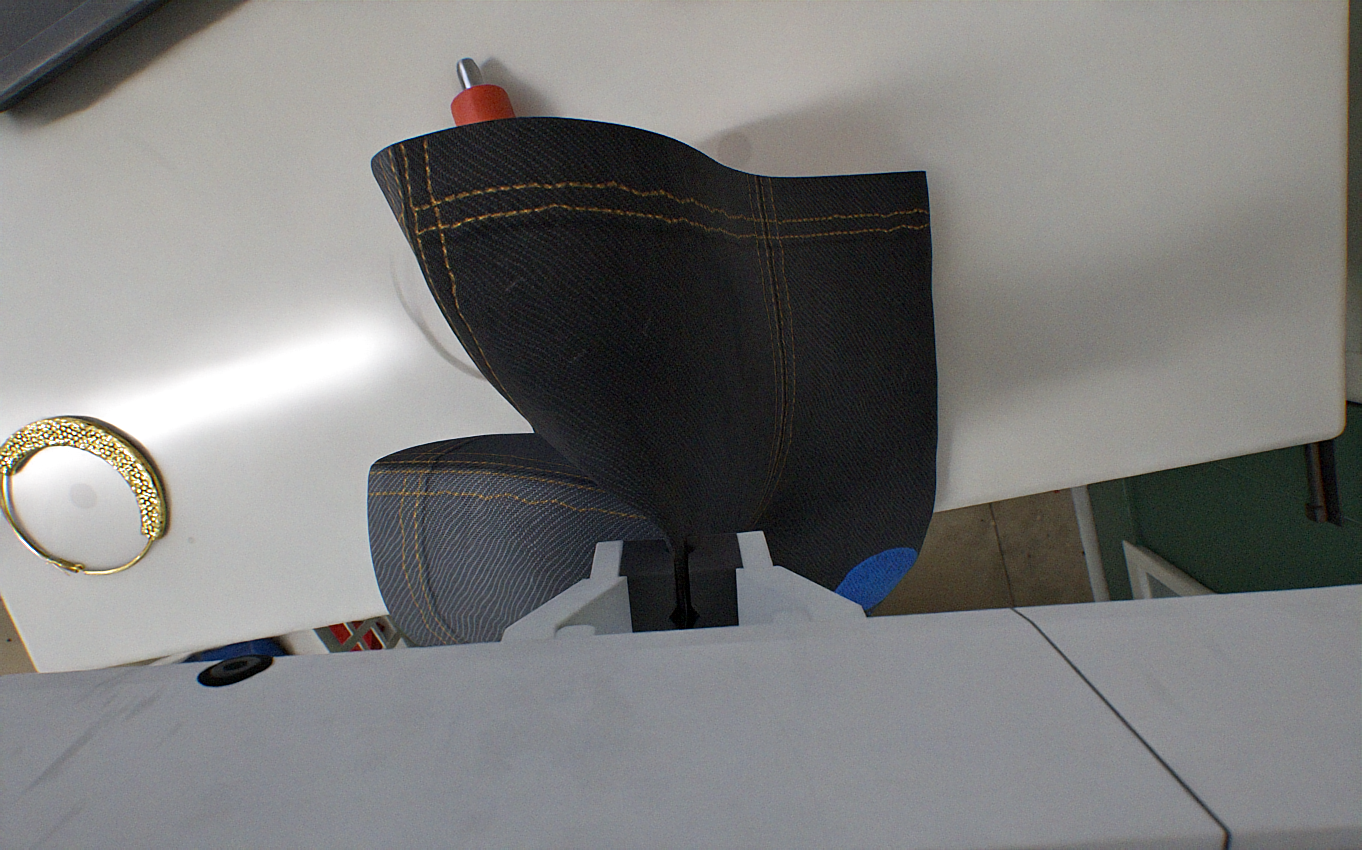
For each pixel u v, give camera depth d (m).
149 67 0.289
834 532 0.299
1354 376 0.609
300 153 0.296
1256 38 0.278
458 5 0.281
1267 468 0.749
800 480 0.272
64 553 0.343
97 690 0.093
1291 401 0.312
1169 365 0.309
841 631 0.094
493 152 0.150
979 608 1.260
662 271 0.163
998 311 0.305
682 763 0.075
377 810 0.072
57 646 0.355
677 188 0.172
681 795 0.071
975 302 0.305
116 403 0.324
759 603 0.126
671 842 0.066
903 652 0.089
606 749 0.077
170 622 0.351
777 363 0.236
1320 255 0.297
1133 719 0.076
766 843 0.065
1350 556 0.692
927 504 0.312
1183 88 0.283
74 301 0.313
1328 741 0.072
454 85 0.288
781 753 0.075
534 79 0.287
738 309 0.204
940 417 0.317
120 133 0.296
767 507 0.264
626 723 0.081
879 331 0.273
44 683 0.095
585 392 0.143
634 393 0.148
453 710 0.084
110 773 0.079
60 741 0.084
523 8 0.281
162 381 0.321
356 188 0.299
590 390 0.143
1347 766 0.069
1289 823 0.064
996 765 0.072
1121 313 0.304
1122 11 0.276
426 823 0.070
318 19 0.284
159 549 0.341
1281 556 0.789
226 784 0.076
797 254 0.251
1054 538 1.225
